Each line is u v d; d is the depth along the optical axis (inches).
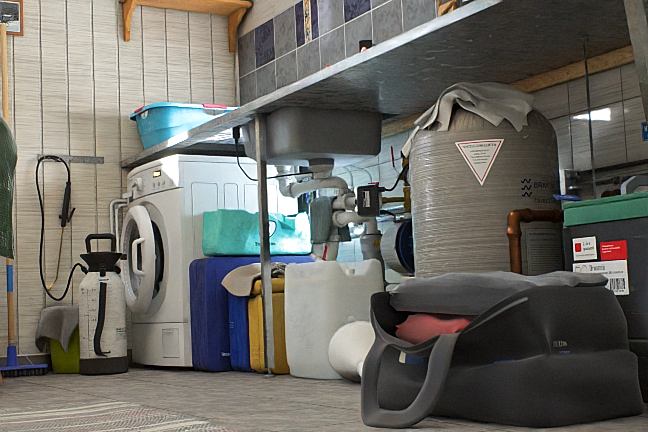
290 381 119.48
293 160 134.54
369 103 125.89
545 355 69.60
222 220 143.91
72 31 170.55
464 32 93.96
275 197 157.13
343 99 122.68
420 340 82.76
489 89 98.60
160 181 152.37
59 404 102.56
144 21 177.68
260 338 133.17
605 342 74.23
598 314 73.12
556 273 75.79
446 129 96.74
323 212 135.74
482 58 104.60
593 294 72.95
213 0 176.62
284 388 109.97
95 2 173.24
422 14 134.95
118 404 95.43
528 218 90.33
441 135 97.17
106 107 172.36
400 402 81.10
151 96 176.93
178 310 147.88
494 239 94.37
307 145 127.19
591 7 87.51
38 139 165.63
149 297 150.44
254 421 80.01
